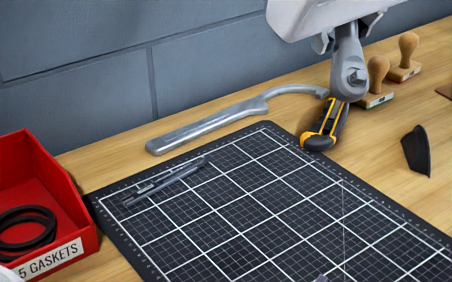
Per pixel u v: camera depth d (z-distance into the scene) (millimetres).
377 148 784
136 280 596
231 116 839
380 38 1087
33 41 703
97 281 596
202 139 809
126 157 776
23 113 739
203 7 824
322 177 729
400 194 703
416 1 1099
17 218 665
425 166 731
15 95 722
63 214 677
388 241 633
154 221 666
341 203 687
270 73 962
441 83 931
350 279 589
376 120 843
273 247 628
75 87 765
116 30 761
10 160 705
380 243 631
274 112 866
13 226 661
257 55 926
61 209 684
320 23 551
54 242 590
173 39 820
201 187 716
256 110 855
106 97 800
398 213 671
